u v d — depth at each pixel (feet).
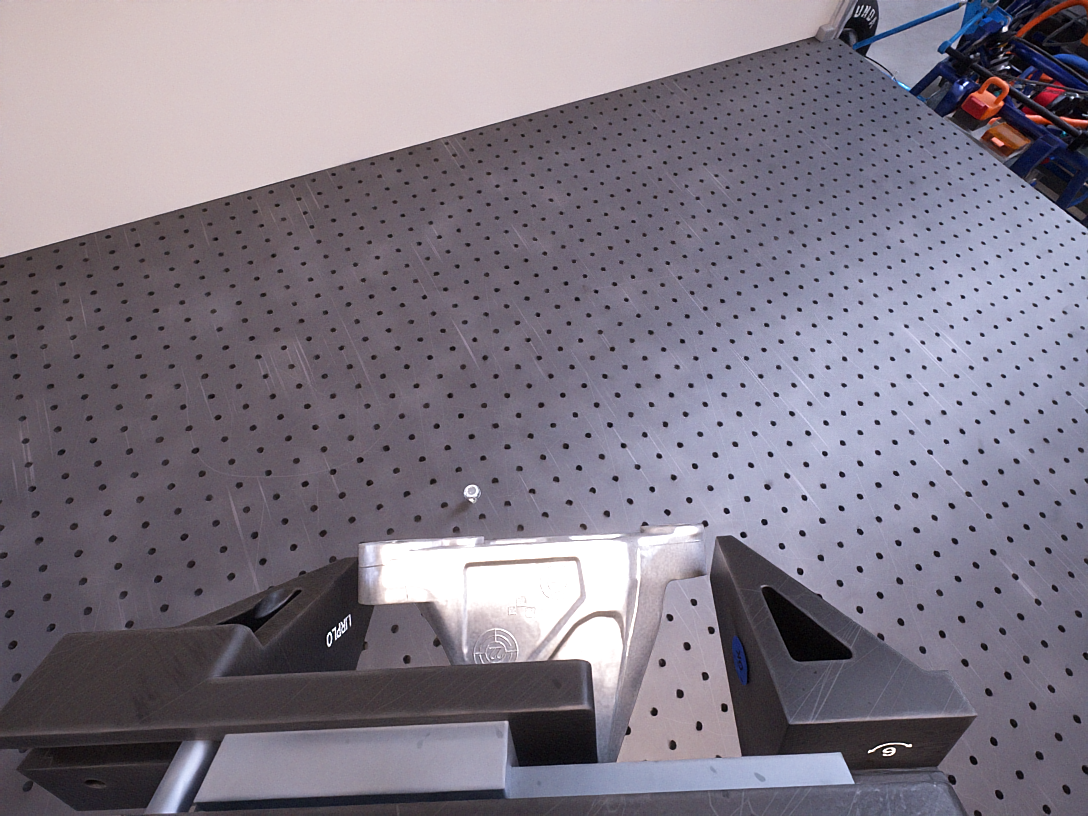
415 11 1.788
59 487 1.438
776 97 2.553
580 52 2.225
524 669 0.243
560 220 2.056
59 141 1.596
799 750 0.309
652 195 2.162
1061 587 1.522
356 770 0.220
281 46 1.680
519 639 0.379
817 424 1.714
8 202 1.658
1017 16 4.650
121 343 1.658
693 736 1.278
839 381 1.800
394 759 0.222
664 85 2.529
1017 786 1.282
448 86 2.060
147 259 1.817
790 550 1.512
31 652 1.255
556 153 2.251
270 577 1.373
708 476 1.600
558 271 1.934
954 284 2.057
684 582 1.447
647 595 0.408
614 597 0.386
